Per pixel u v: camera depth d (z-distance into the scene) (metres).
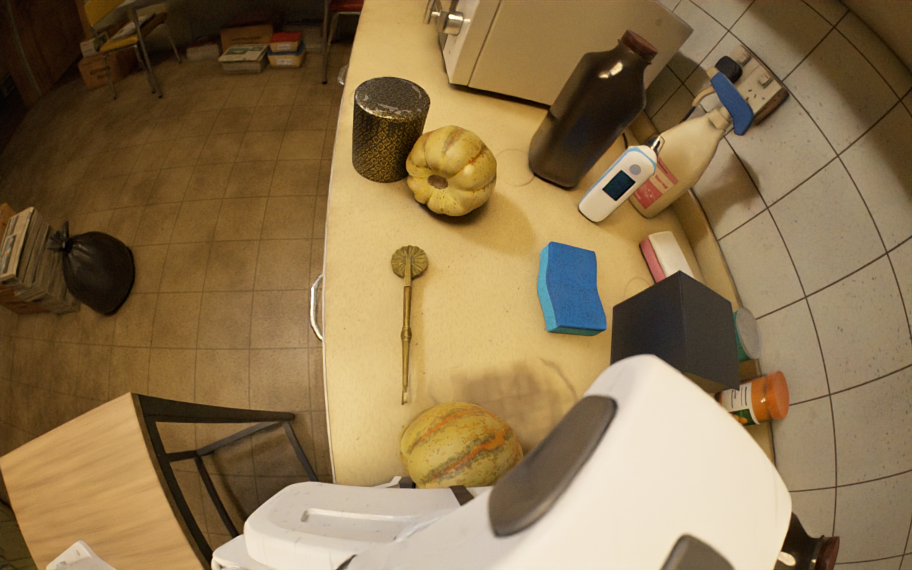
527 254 0.360
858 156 0.181
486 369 0.290
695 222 0.476
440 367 0.279
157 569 0.129
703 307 0.265
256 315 1.033
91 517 0.113
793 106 0.264
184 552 0.155
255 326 1.016
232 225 1.128
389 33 0.493
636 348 0.300
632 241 0.434
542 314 0.333
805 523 0.205
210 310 0.975
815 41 0.182
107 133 1.018
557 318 0.307
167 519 0.163
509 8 0.325
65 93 0.917
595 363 0.329
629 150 0.316
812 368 0.271
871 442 0.147
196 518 0.657
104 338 0.746
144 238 0.957
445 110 0.427
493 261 0.342
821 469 0.216
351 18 1.801
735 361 0.254
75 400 0.586
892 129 0.113
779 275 0.335
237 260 1.083
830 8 0.125
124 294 0.815
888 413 0.132
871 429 0.153
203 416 0.344
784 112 0.283
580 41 0.376
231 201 1.165
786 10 0.203
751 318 0.346
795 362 0.301
